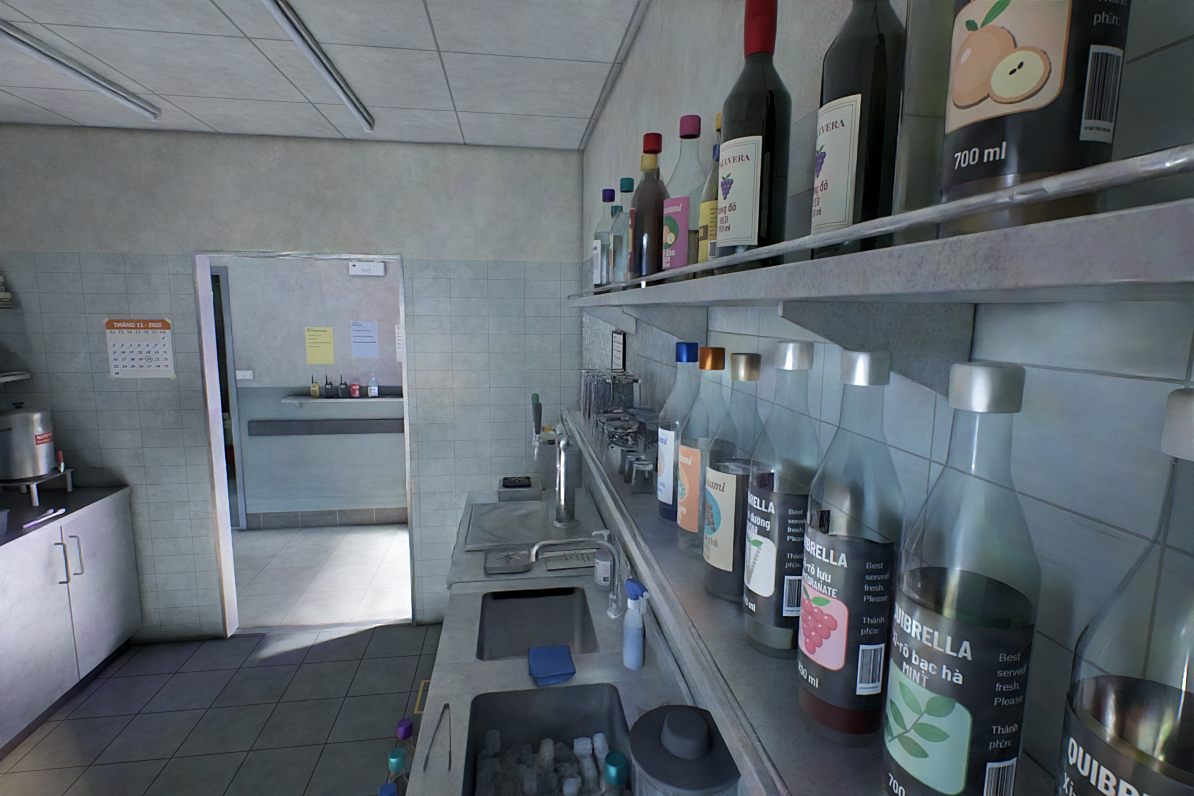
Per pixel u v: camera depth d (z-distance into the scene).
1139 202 0.363
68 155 2.795
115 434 2.993
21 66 2.093
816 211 0.521
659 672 1.504
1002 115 0.273
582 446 1.463
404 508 4.928
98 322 2.911
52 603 2.515
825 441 0.732
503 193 3.102
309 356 4.653
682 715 0.692
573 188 3.150
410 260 3.081
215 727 2.533
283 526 4.806
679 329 1.163
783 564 0.549
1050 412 0.425
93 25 1.781
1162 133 0.350
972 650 0.318
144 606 3.130
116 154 2.823
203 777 2.263
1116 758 0.226
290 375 4.653
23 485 2.878
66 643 2.591
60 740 2.449
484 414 3.248
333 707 2.666
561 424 2.522
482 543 2.256
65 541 2.591
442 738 1.267
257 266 4.509
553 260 3.187
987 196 0.217
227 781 2.245
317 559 4.229
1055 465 0.422
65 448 2.968
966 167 0.289
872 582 0.429
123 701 2.694
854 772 0.428
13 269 2.827
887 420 0.610
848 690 0.443
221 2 1.640
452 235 3.094
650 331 1.654
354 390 4.648
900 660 0.352
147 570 3.107
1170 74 0.346
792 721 0.480
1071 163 0.264
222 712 2.627
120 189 2.845
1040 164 0.267
